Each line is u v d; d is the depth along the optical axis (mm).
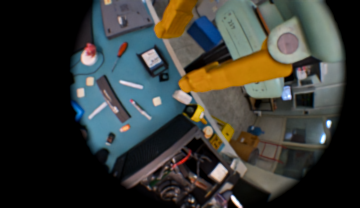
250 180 509
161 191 172
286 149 1132
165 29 75
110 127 197
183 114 403
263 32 124
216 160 294
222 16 145
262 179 461
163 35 80
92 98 173
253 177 525
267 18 144
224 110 1726
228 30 147
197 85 80
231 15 129
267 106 2328
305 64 181
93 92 180
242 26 127
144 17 327
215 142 475
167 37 85
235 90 2078
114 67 250
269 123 2131
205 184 239
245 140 1655
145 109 304
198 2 1664
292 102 1702
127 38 294
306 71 1048
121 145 202
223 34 160
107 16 209
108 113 206
